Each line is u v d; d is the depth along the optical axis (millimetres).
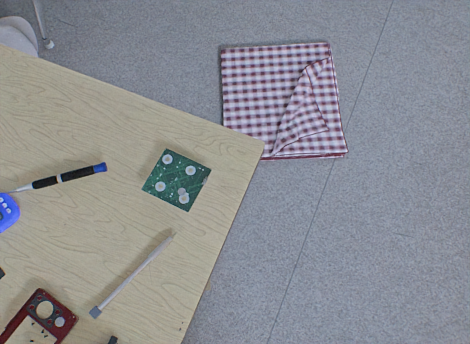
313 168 1415
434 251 1328
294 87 1487
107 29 1588
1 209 605
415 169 1411
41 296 581
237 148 647
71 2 1627
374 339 1250
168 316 573
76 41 1573
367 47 1557
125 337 565
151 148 648
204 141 651
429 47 1556
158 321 571
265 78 1498
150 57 1550
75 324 568
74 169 638
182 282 587
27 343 564
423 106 1482
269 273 1310
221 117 1474
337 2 1619
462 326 1260
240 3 1621
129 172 636
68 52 1558
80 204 622
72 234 608
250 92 1482
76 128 659
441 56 1544
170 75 1526
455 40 1564
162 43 1568
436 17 1596
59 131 658
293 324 1264
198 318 1271
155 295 582
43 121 663
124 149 648
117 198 624
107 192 627
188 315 573
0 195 611
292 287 1297
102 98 675
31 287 586
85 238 606
